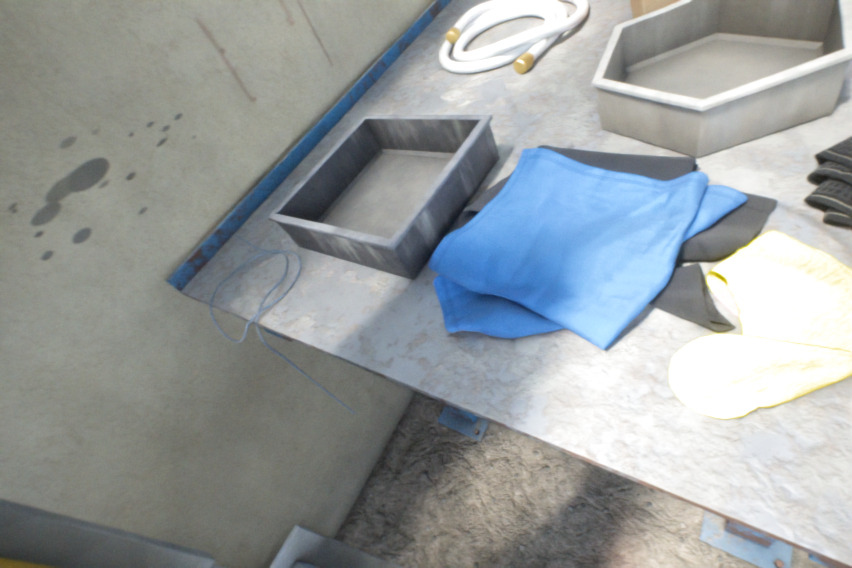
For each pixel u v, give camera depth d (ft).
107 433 2.158
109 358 2.106
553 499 3.331
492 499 3.486
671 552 2.888
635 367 1.111
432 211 1.580
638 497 3.144
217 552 2.802
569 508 3.256
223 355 2.588
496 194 1.644
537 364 1.213
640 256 1.193
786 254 1.124
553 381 1.166
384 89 2.790
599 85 1.589
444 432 3.988
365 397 3.729
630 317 1.123
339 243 1.688
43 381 1.914
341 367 3.423
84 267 1.960
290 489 3.217
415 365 1.359
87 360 2.034
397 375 1.360
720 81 1.651
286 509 3.220
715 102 1.312
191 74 2.174
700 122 1.372
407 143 2.093
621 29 1.778
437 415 4.120
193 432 2.522
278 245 2.079
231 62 2.321
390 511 3.716
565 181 1.510
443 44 2.745
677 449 0.965
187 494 2.561
